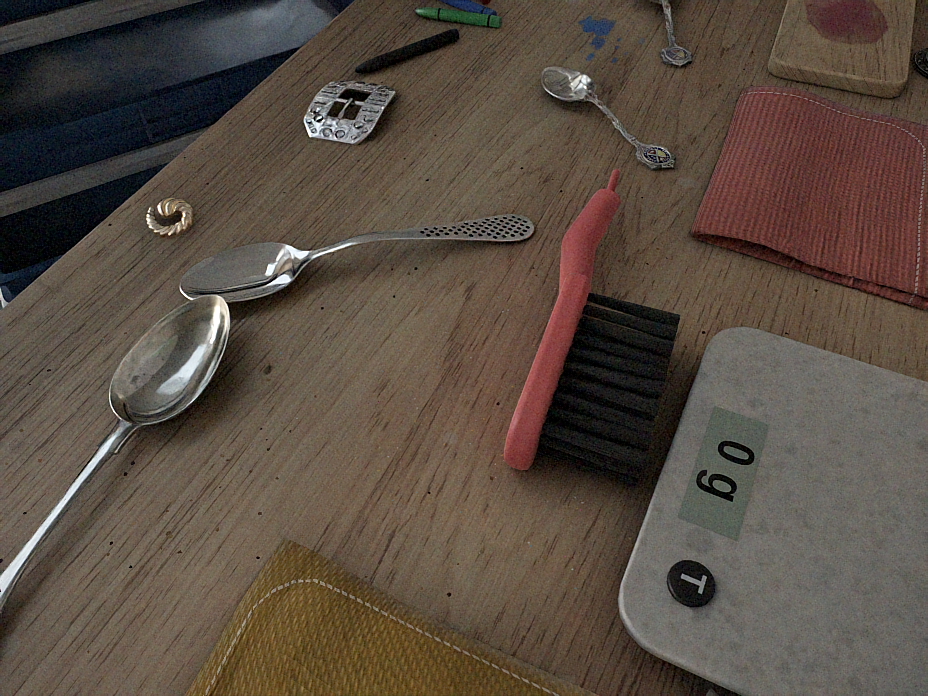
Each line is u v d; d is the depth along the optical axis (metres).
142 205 0.470
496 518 0.334
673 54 0.561
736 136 0.493
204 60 1.101
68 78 1.077
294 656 0.274
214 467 0.352
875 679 0.272
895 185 0.459
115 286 0.426
